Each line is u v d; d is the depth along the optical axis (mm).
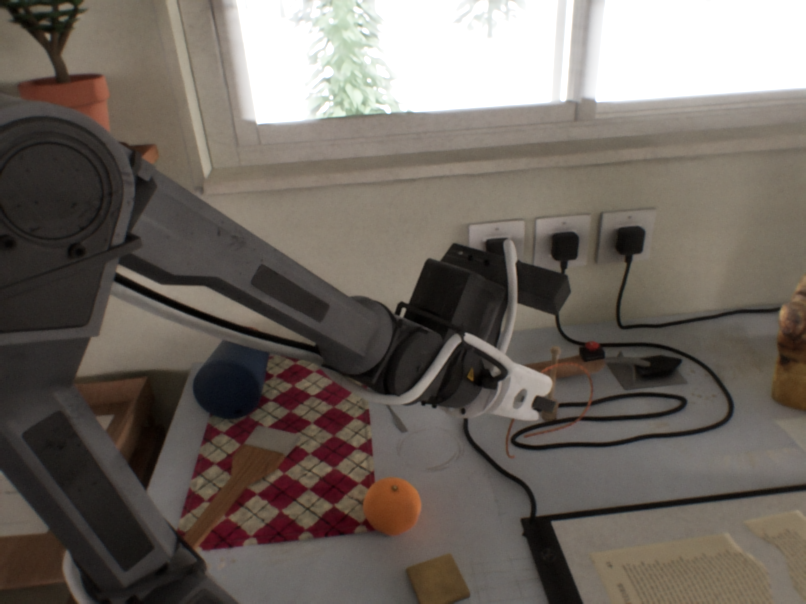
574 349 916
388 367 421
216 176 815
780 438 726
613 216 887
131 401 925
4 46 710
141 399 878
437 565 586
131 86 745
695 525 615
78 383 905
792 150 877
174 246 278
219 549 626
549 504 656
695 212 908
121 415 896
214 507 660
